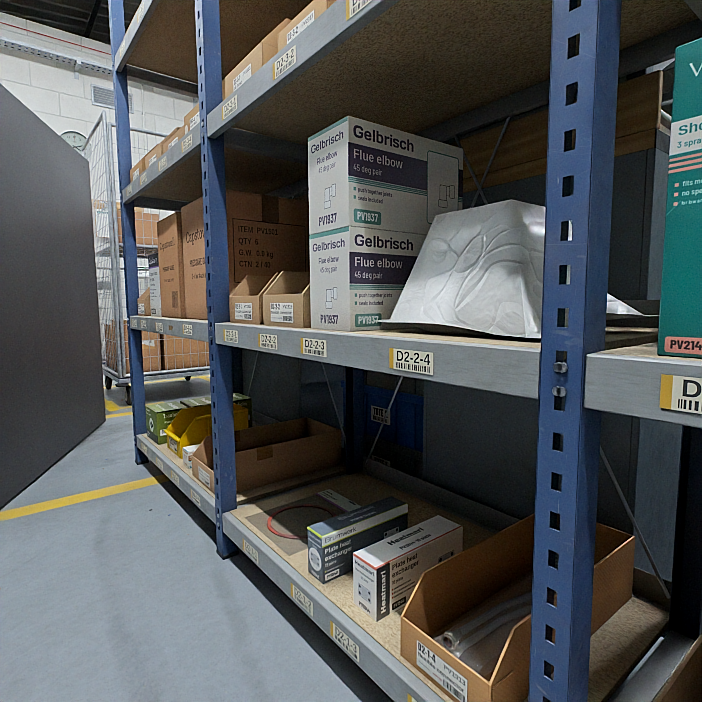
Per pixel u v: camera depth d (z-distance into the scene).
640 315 0.615
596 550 0.817
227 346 1.080
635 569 0.788
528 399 0.945
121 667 0.789
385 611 0.733
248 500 1.190
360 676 0.766
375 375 1.501
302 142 1.152
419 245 0.779
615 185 0.787
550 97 0.402
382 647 0.672
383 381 1.474
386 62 0.769
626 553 0.749
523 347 0.455
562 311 0.441
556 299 0.410
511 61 0.770
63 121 4.542
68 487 1.565
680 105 0.352
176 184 1.550
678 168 0.356
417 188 0.766
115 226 2.619
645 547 0.766
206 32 0.996
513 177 0.937
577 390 0.401
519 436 0.967
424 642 0.614
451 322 0.592
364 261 0.711
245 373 2.024
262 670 0.780
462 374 0.501
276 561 0.897
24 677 0.770
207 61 1.002
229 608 0.939
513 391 0.452
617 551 0.726
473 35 0.693
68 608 0.944
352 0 0.600
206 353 3.047
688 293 0.357
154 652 0.823
